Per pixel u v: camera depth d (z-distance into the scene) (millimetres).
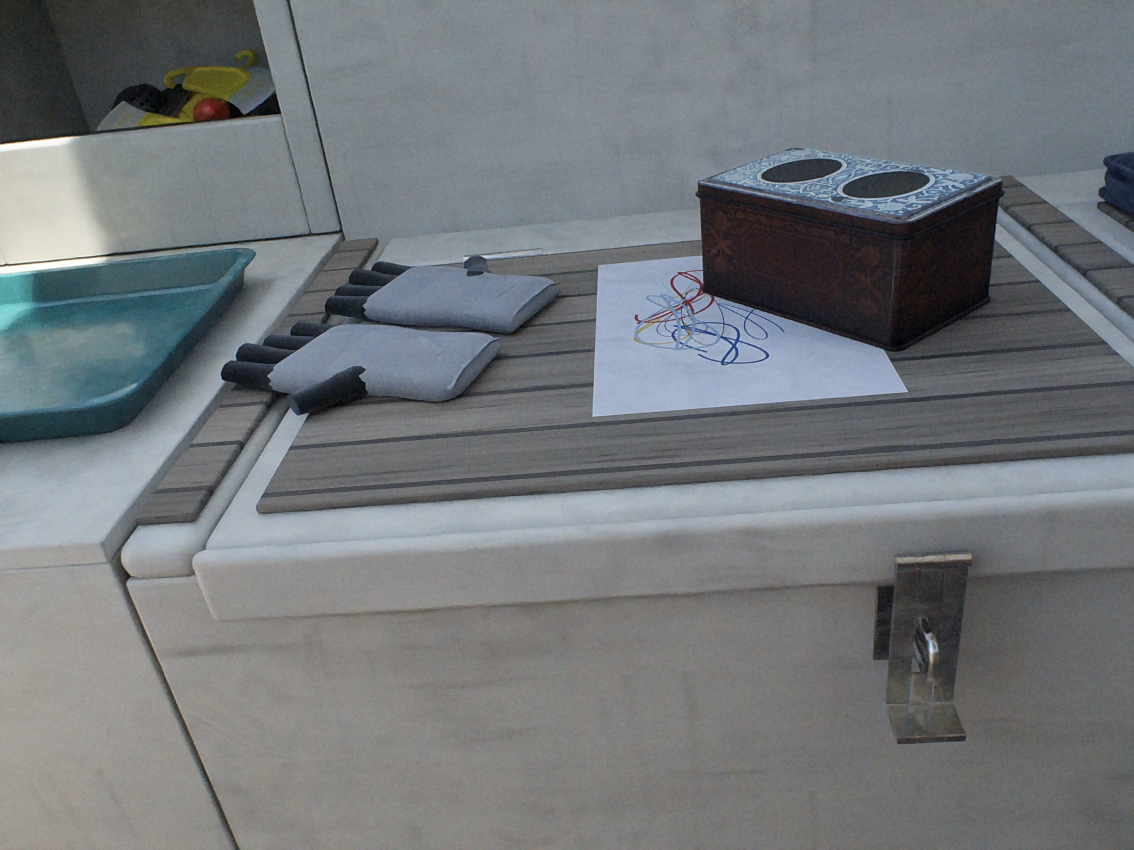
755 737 542
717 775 559
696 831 584
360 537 485
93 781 586
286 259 876
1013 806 561
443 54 841
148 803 594
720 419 530
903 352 575
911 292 563
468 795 577
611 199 899
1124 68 823
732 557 463
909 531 451
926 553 451
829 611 495
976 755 542
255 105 961
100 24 1068
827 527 452
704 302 676
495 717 544
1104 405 497
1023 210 767
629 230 862
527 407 568
